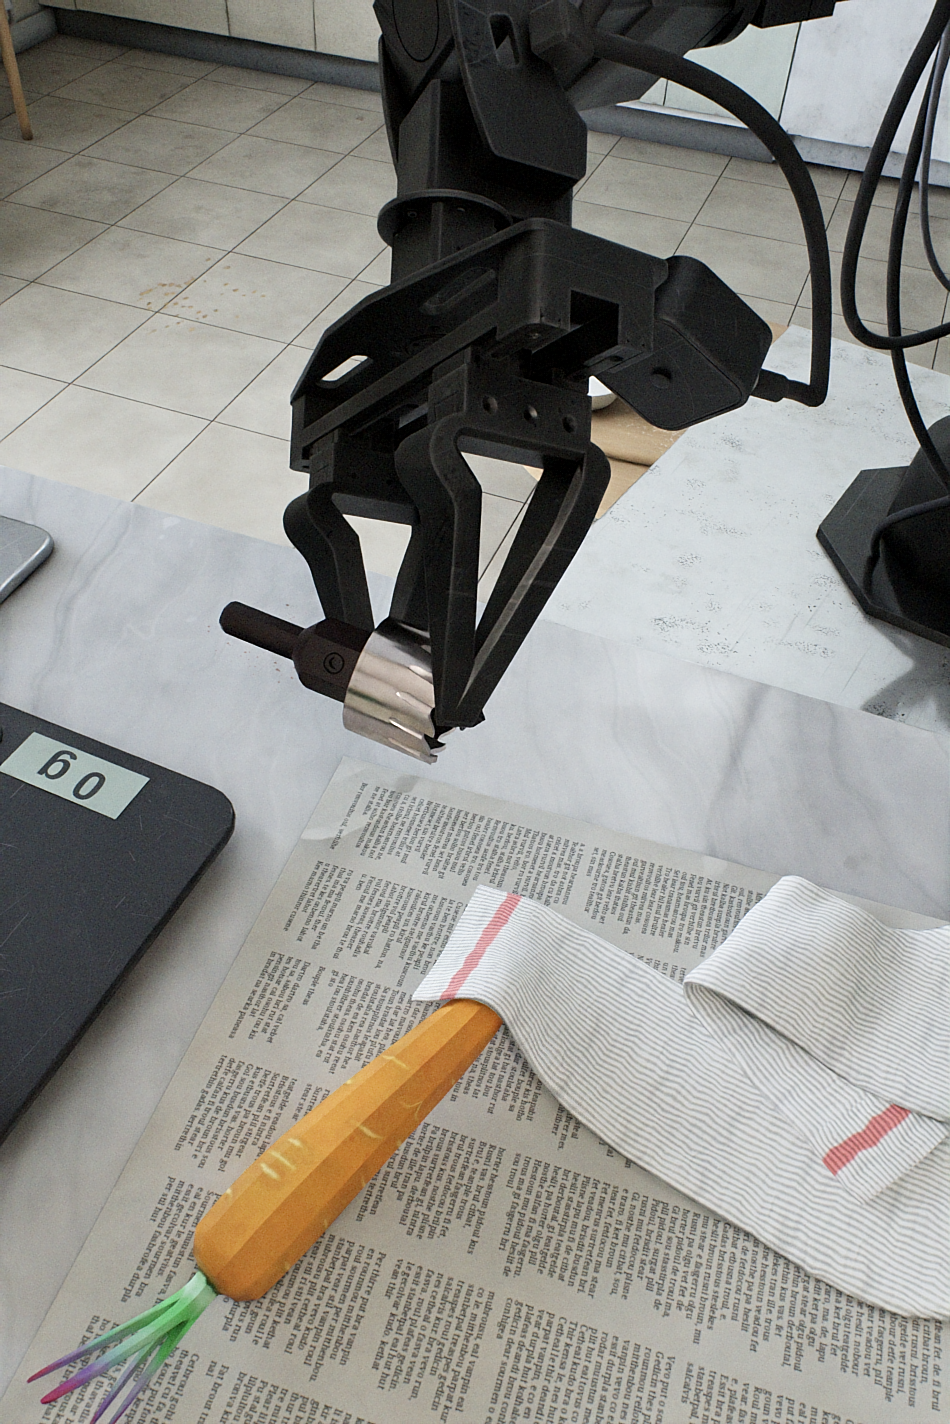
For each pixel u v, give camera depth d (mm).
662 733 536
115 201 2967
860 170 3235
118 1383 340
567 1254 374
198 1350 351
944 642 741
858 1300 368
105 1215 377
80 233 2836
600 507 1765
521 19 317
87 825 464
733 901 472
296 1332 356
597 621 747
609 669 563
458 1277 368
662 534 813
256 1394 344
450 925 459
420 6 332
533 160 316
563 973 438
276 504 2116
